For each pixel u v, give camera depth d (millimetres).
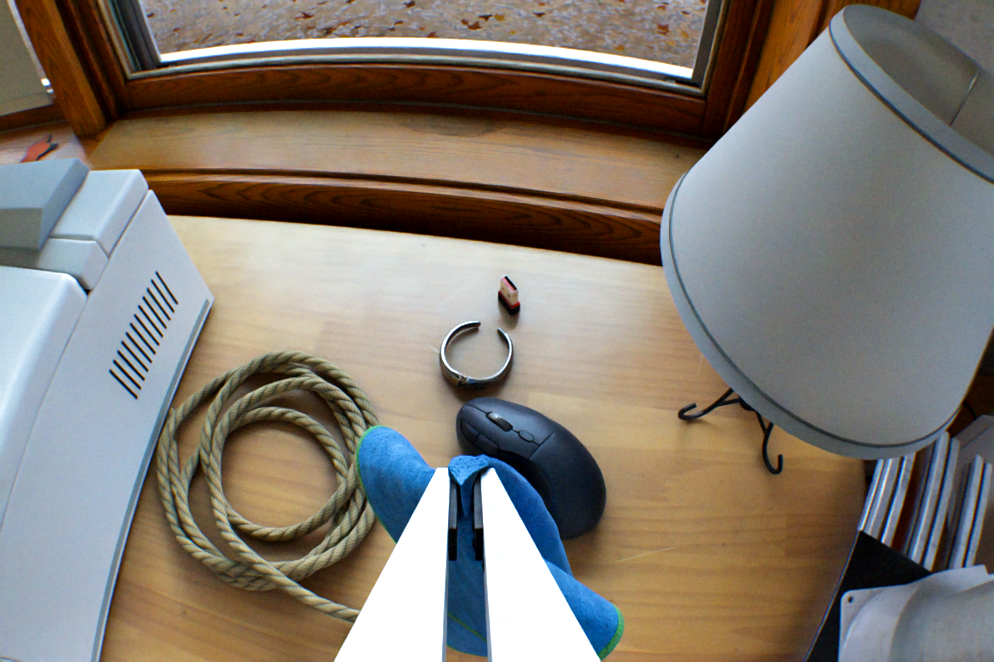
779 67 459
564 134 652
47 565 322
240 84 685
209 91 698
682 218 334
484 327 552
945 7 297
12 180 379
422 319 557
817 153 228
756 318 278
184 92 700
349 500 460
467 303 566
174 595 418
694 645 399
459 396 516
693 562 435
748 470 474
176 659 388
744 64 533
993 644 195
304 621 414
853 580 380
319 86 680
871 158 203
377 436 234
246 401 494
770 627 401
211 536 448
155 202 437
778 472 451
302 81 675
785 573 424
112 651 383
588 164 625
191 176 646
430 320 556
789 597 412
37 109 728
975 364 247
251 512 460
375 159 634
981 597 232
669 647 400
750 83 552
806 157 234
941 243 195
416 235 612
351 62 656
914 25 228
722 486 467
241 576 412
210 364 535
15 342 315
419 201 623
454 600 222
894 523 407
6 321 325
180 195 666
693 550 440
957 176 176
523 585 108
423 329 551
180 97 709
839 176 219
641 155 634
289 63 664
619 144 643
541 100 656
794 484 464
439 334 548
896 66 269
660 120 646
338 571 437
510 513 138
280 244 610
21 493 300
